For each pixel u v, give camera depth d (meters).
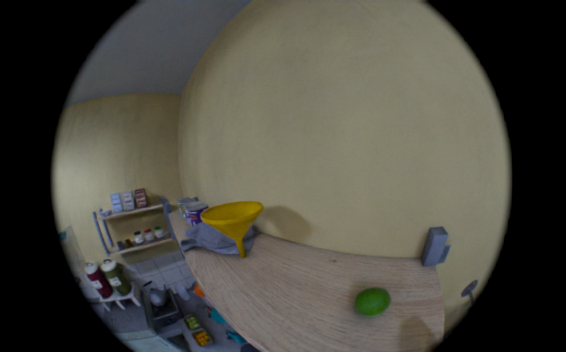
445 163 0.094
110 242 0.398
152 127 0.873
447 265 0.070
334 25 0.140
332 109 0.202
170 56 0.486
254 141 0.334
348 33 0.133
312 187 0.251
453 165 0.082
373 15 0.074
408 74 0.100
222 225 0.178
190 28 0.324
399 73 0.111
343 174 0.210
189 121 0.753
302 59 0.212
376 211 0.179
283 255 0.241
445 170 0.095
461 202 0.071
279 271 0.194
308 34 0.183
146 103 0.758
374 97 0.153
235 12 0.323
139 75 0.449
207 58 0.554
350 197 0.207
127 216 0.647
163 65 0.534
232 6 0.264
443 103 0.073
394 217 0.159
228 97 0.396
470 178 0.055
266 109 0.295
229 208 0.281
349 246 0.213
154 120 0.878
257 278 0.178
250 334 0.073
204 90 0.552
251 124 0.334
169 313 0.424
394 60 0.106
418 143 0.123
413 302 0.053
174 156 1.102
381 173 0.170
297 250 0.254
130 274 0.479
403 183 0.148
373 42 0.114
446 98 0.065
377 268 0.146
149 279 0.648
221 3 0.213
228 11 0.299
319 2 0.121
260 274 0.188
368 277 0.135
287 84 0.248
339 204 0.221
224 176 0.460
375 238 0.181
